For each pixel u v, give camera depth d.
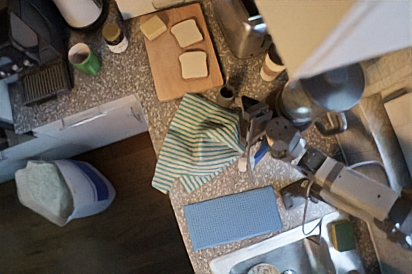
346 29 0.196
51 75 0.816
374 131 0.626
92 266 1.614
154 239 1.647
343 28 0.192
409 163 0.586
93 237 1.645
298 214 0.797
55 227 1.652
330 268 0.804
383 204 0.443
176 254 1.632
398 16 0.194
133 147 1.744
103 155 1.734
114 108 1.040
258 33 0.721
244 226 0.786
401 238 0.424
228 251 0.779
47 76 0.847
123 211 1.675
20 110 0.849
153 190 1.698
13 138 0.896
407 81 0.543
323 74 0.482
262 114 0.670
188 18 0.884
